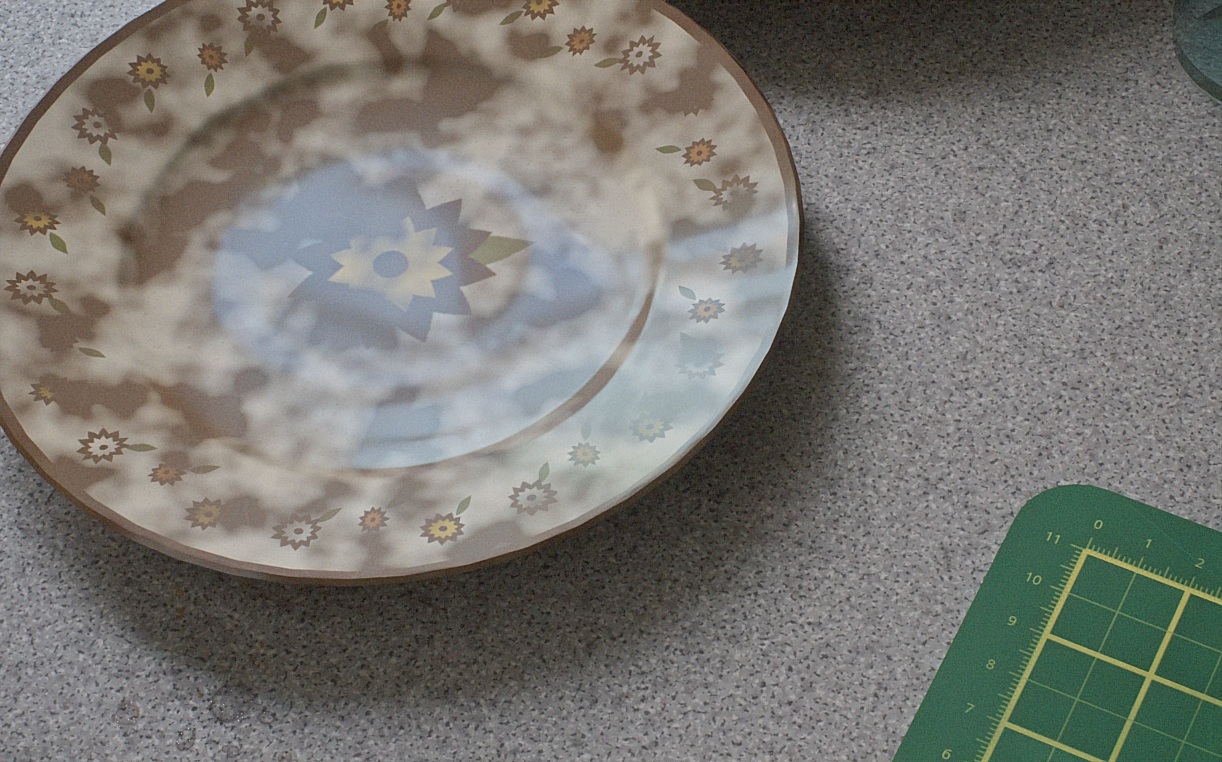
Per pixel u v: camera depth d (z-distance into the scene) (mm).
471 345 672
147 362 669
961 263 694
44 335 665
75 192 695
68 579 641
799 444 660
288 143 714
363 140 715
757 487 652
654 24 721
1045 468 654
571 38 724
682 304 670
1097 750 603
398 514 631
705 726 612
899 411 665
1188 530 638
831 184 711
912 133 722
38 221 687
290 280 686
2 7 759
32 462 636
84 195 695
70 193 694
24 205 689
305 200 702
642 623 629
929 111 726
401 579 613
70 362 661
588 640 627
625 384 656
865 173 713
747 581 636
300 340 674
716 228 682
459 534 624
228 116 717
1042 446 658
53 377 656
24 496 656
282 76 724
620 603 633
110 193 697
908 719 612
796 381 672
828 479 653
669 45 717
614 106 713
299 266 688
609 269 685
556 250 690
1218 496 648
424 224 696
